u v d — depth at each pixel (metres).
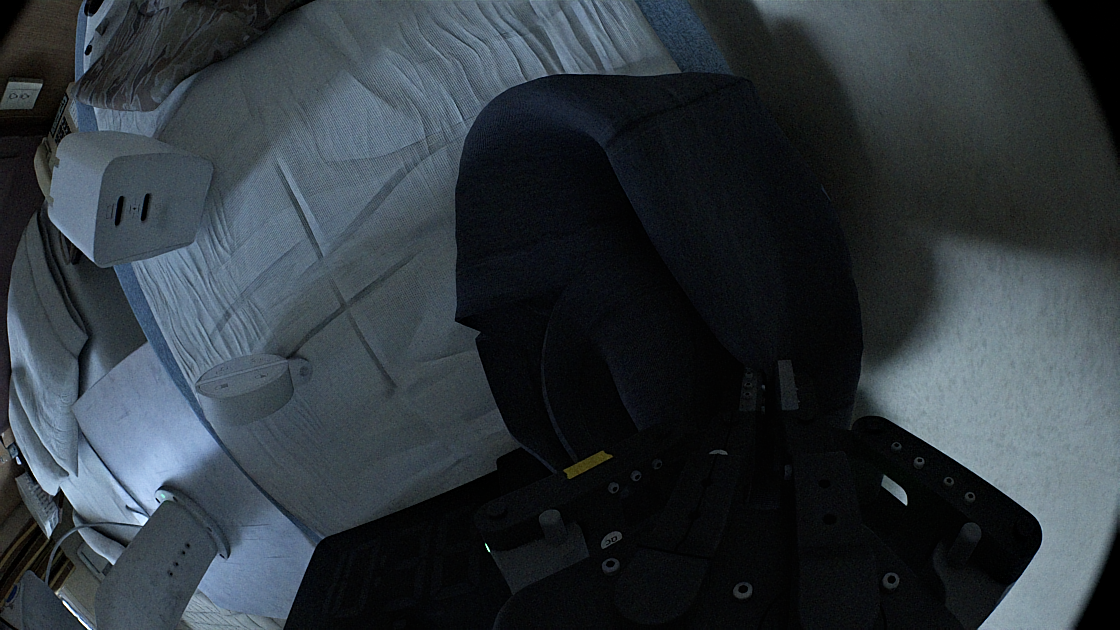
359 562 0.147
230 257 0.124
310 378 0.143
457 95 0.117
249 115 0.104
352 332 0.143
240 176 0.112
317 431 0.156
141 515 0.252
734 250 0.111
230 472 0.240
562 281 0.130
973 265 0.076
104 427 0.206
